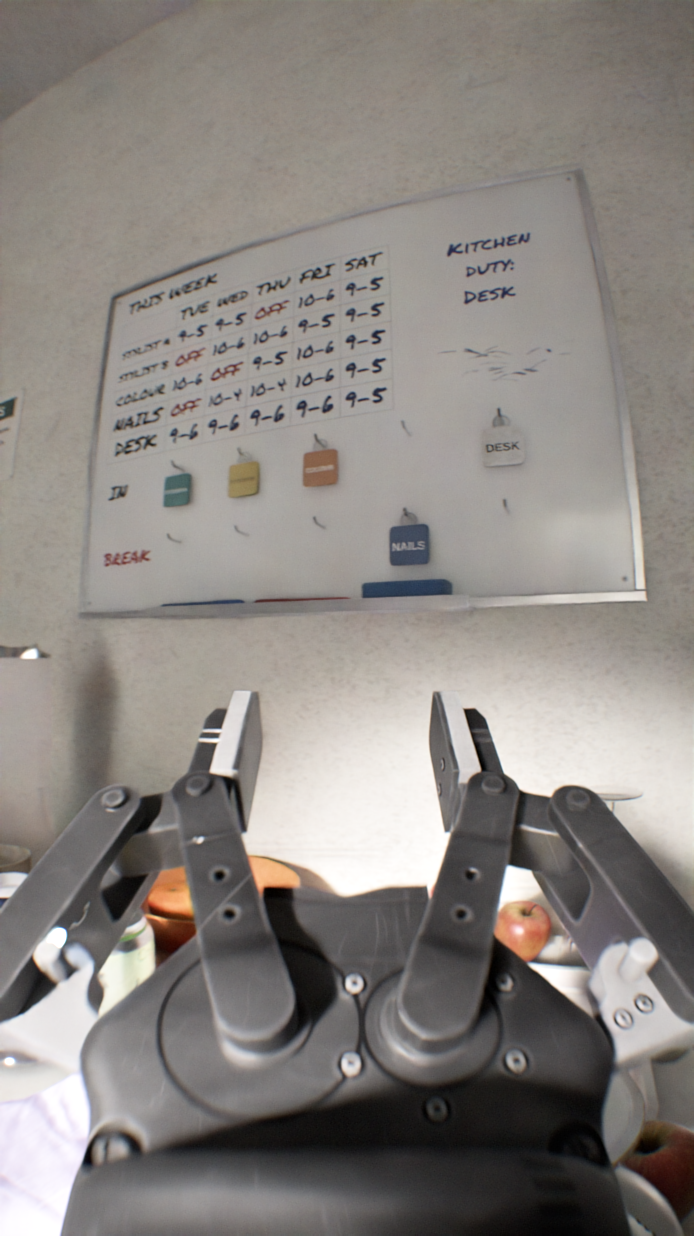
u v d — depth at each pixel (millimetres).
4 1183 199
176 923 498
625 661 593
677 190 594
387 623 705
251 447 792
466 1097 65
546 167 667
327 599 694
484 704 650
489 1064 69
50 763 668
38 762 653
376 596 656
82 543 904
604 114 636
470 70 725
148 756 832
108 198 1028
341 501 730
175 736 815
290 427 770
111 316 941
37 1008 80
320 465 729
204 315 856
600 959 90
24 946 84
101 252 1007
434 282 706
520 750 629
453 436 680
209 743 147
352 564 716
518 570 637
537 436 639
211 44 985
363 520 716
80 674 903
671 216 597
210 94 953
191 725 805
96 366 963
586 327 624
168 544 835
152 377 885
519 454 631
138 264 955
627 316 616
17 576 993
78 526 935
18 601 986
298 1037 73
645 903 92
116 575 872
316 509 743
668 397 593
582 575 608
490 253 678
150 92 1040
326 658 732
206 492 816
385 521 704
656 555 588
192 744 802
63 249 1065
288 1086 67
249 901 91
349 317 751
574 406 625
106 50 1161
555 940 554
